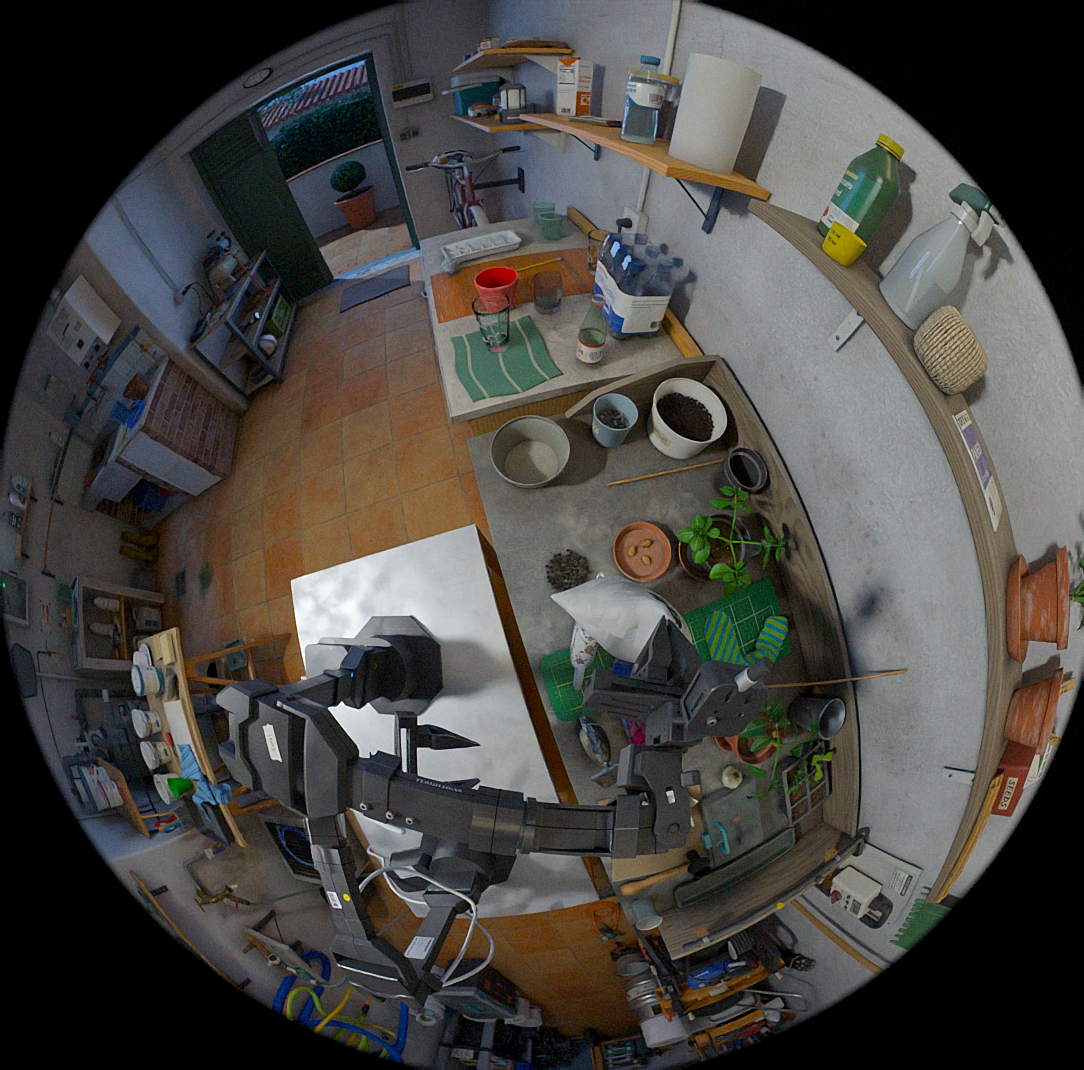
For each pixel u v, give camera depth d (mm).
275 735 163
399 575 628
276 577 1434
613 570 612
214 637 1320
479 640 600
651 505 645
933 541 257
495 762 538
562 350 697
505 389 661
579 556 616
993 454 129
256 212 1038
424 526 1517
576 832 168
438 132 1053
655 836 160
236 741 150
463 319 726
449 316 729
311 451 1625
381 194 2323
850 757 397
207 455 1367
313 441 1642
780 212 206
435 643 588
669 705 230
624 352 699
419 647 585
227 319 1078
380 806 164
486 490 649
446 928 240
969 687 167
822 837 386
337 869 180
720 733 177
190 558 1438
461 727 555
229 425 1602
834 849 298
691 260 556
